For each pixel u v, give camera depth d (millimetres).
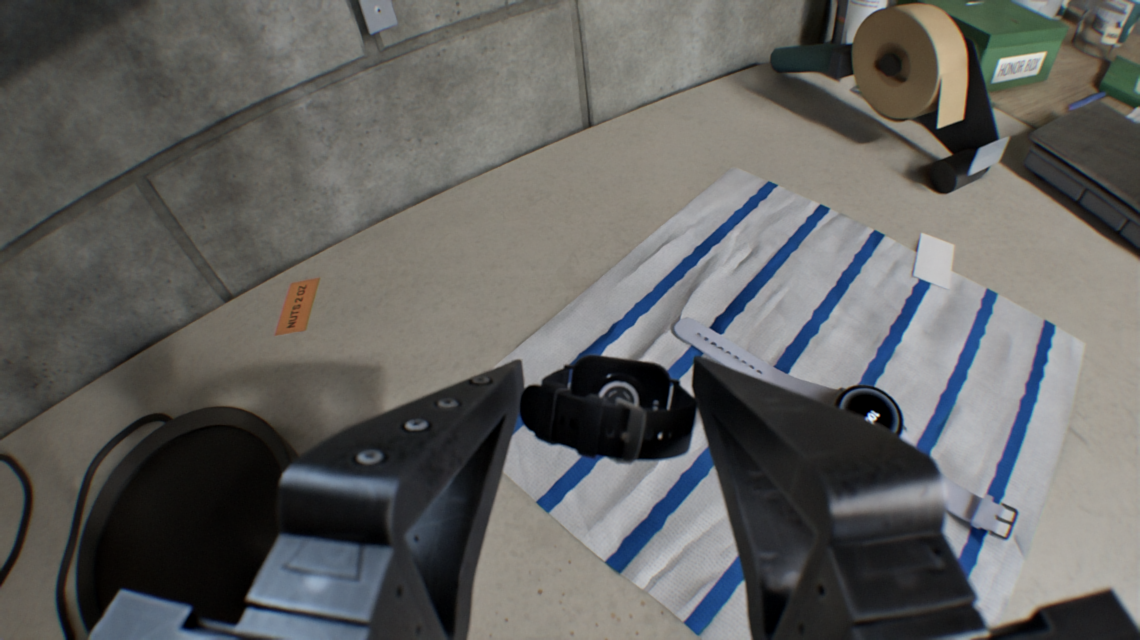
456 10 400
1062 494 244
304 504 71
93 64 268
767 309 361
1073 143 397
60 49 249
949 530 246
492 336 372
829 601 65
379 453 80
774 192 444
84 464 326
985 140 405
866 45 435
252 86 346
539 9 441
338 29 358
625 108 568
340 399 349
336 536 71
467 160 501
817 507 70
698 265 395
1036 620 53
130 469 302
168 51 295
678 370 336
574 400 122
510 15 434
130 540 269
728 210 433
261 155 384
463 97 456
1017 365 304
